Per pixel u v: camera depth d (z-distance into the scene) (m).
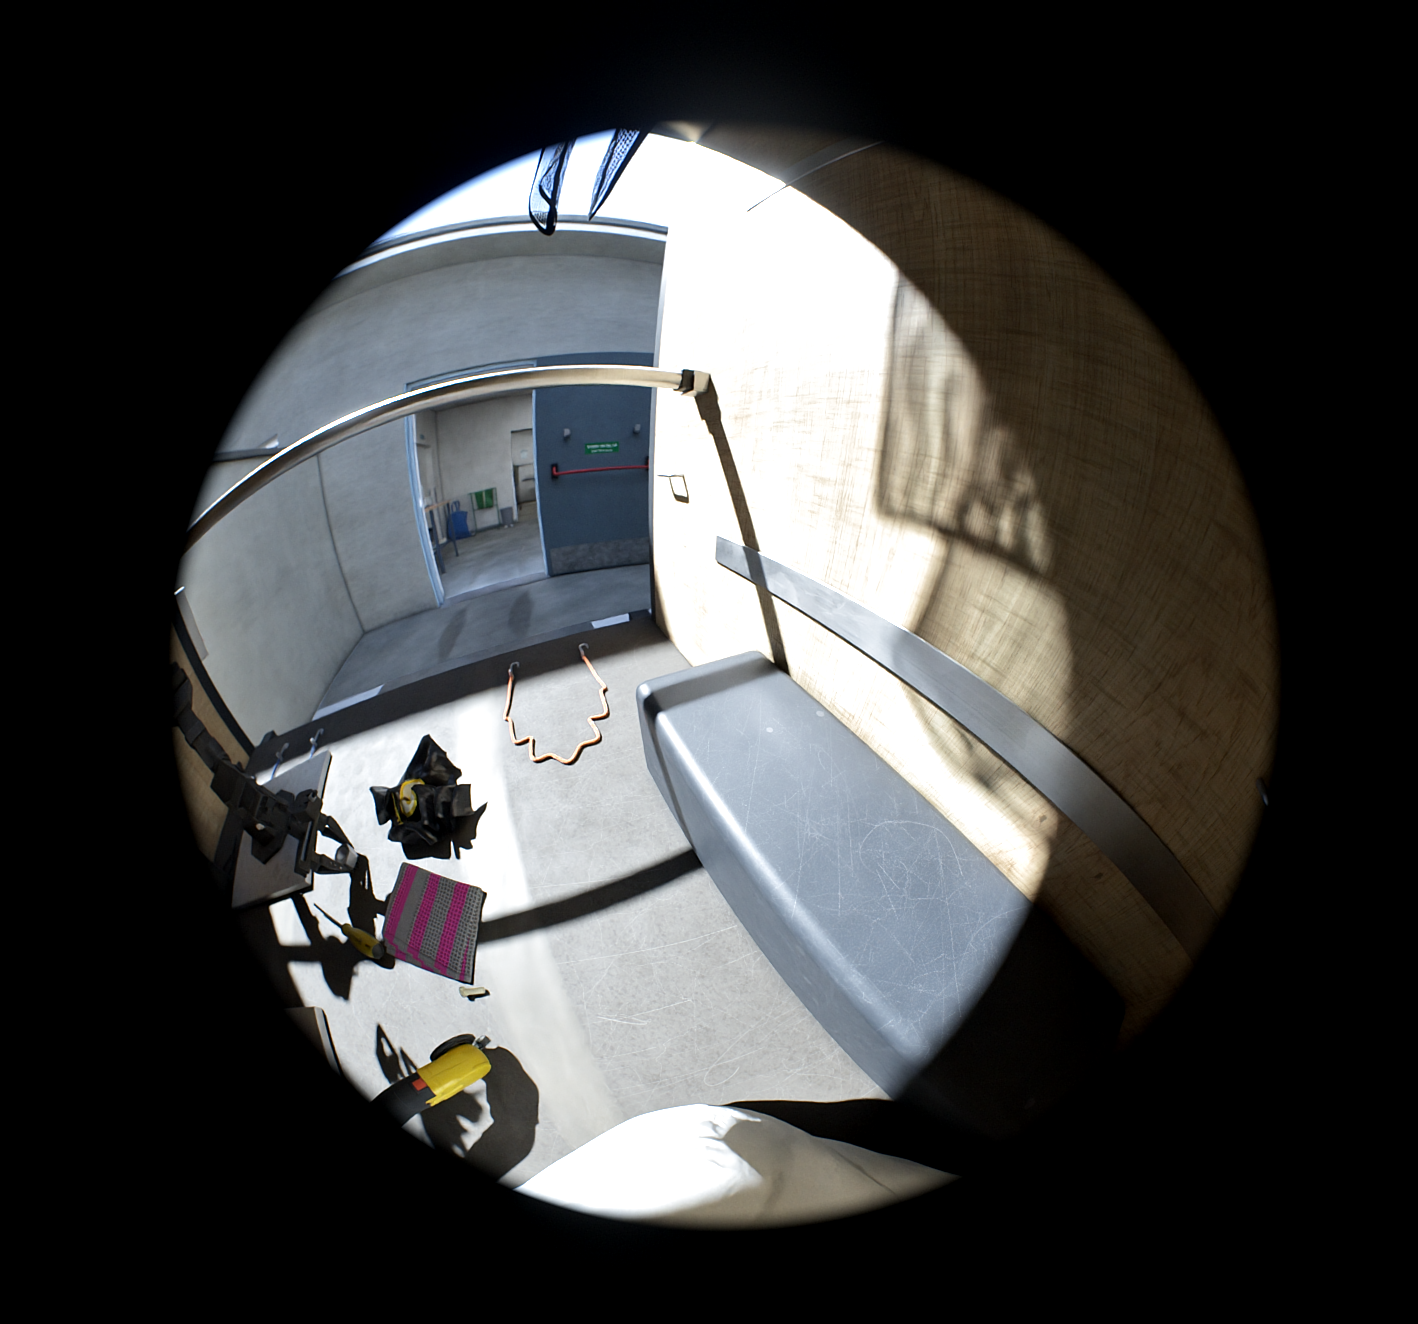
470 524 4.888
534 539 4.045
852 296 0.166
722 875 0.328
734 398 0.386
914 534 0.254
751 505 0.445
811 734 0.377
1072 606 0.146
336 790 0.333
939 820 0.277
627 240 0.850
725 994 0.267
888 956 0.172
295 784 0.267
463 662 1.535
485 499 4.724
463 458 4.030
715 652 0.682
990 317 0.087
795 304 0.221
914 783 0.326
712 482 0.511
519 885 0.343
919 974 0.153
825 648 0.407
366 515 1.333
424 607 2.100
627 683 0.739
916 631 0.286
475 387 0.247
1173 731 0.074
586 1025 0.207
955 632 0.248
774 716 0.398
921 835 0.264
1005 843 0.223
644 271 1.263
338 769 0.372
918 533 0.250
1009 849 0.218
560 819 0.447
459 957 0.218
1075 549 0.131
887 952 0.175
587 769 0.535
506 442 4.373
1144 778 0.096
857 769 0.335
